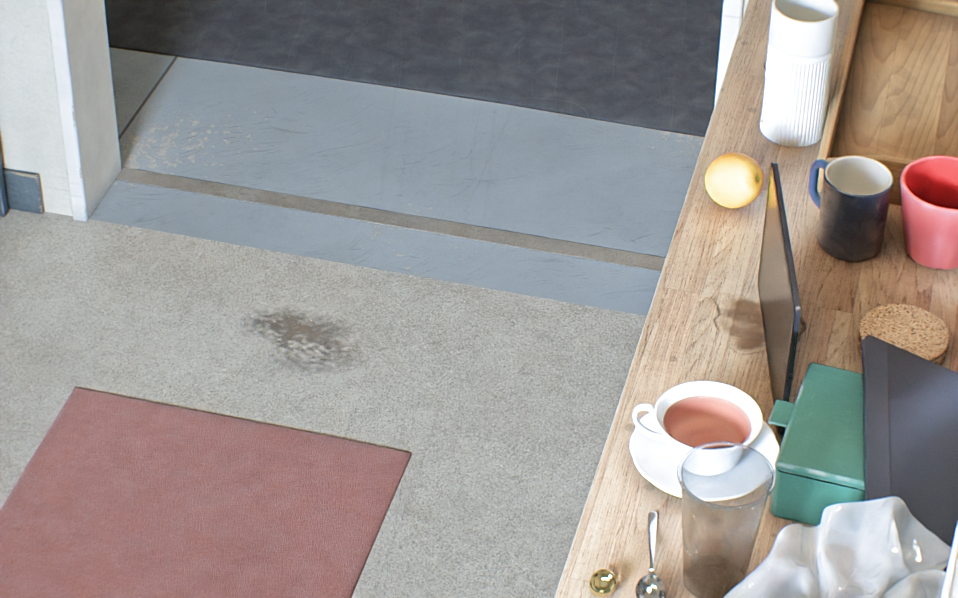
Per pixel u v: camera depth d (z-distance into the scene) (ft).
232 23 14.688
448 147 13.555
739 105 8.663
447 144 13.582
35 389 11.673
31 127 12.584
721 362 7.393
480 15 14.796
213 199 13.088
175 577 10.549
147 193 13.131
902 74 8.822
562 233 12.859
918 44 9.014
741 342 7.477
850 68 8.849
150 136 13.621
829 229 7.802
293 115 13.823
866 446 6.649
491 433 11.453
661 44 14.535
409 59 14.338
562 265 12.613
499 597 10.507
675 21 14.776
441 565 10.675
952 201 7.923
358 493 11.048
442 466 11.245
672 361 7.394
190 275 12.492
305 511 10.937
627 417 7.164
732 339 7.492
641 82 14.153
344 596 10.472
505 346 12.024
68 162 12.626
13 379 11.736
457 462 11.271
